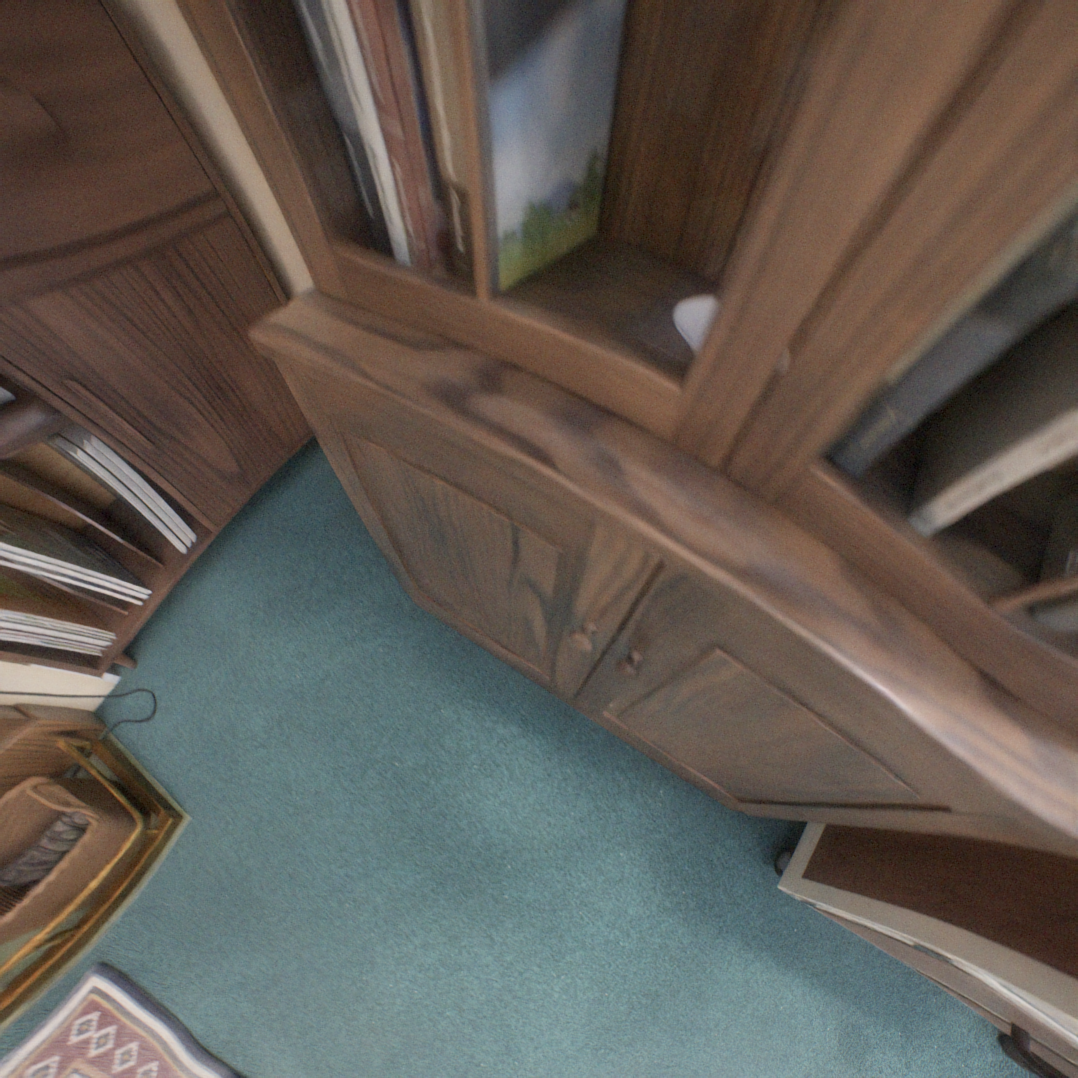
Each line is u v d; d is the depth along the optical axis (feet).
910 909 1.581
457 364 1.049
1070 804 0.844
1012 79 0.392
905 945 1.662
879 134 0.424
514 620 2.192
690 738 2.156
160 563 2.842
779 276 0.542
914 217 0.443
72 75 1.605
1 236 1.594
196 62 1.693
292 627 3.247
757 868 3.009
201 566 3.331
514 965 2.730
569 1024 2.633
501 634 2.572
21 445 1.811
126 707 2.956
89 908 2.541
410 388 1.015
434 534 1.802
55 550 2.278
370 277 0.967
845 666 0.900
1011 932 1.236
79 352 1.789
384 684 3.185
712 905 2.920
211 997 2.469
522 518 1.305
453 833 2.946
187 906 2.616
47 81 1.581
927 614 0.905
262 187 1.906
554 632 2.038
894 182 0.436
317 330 1.074
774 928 2.890
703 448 0.954
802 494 0.888
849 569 0.962
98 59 1.629
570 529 1.165
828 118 0.430
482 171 0.643
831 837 2.425
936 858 1.608
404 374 1.029
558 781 3.092
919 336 0.508
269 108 0.773
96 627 2.601
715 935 2.860
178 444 2.336
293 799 2.911
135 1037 2.358
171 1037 2.367
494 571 1.779
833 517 0.882
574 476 0.965
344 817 2.912
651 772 3.153
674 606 1.191
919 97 0.408
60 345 1.748
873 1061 2.643
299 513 3.522
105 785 2.444
